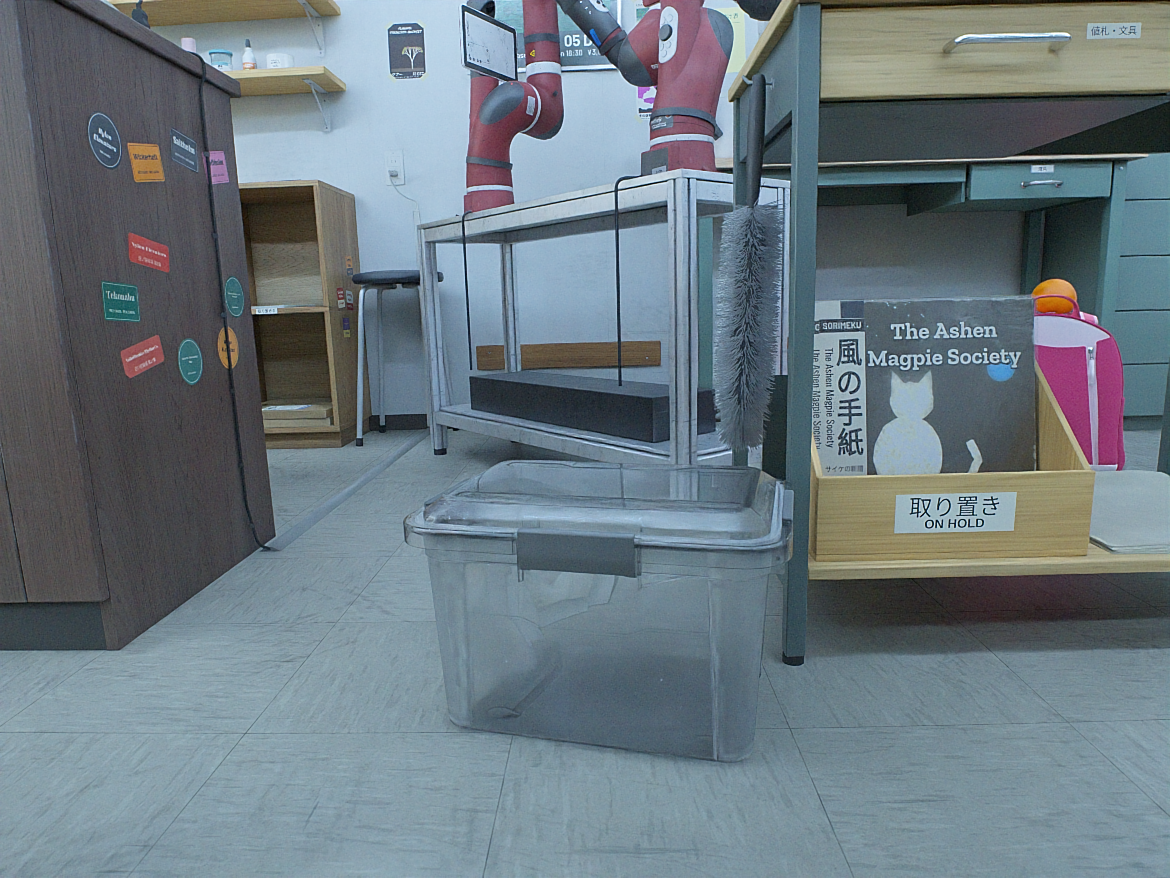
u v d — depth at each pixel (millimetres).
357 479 2069
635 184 1532
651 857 647
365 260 2800
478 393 2264
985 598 1165
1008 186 2185
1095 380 1754
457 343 2848
